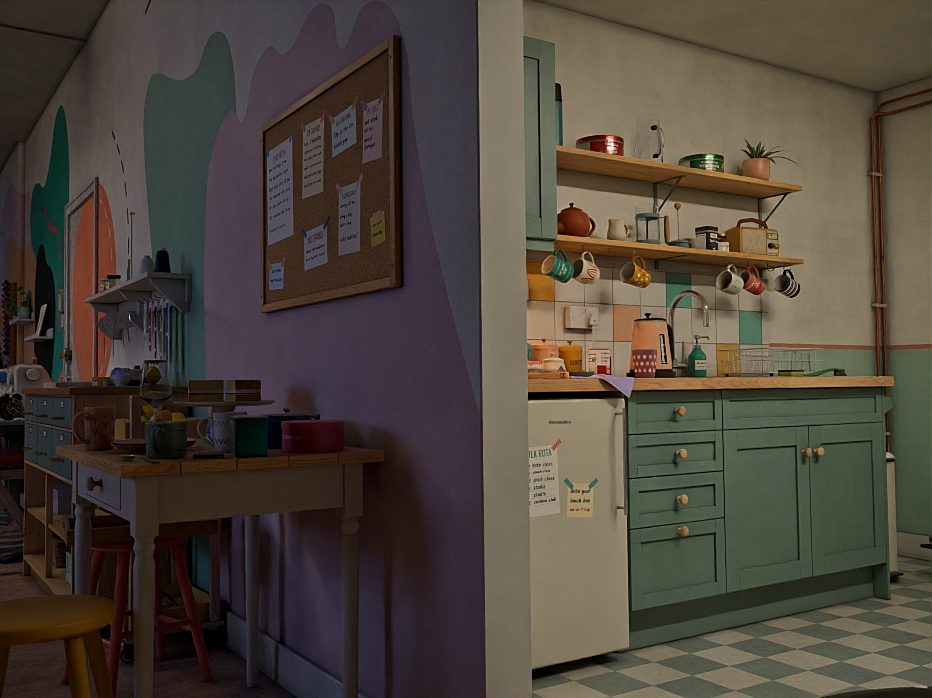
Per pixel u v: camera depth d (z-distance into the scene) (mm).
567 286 3619
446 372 1988
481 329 1881
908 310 4643
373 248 2264
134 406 3003
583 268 3393
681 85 4024
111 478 2108
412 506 2106
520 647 1901
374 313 2281
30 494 4421
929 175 4561
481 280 1885
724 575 3215
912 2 3658
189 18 3687
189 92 3676
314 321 2595
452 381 1967
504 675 1877
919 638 3173
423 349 2073
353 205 2359
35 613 1836
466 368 1920
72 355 5829
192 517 1966
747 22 3836
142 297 4049
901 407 4668
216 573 3142
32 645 3203
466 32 1937
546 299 3560
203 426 3159
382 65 2235
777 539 3386
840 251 4592
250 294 3045
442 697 1984
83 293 5544
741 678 2761
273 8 2897
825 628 3309
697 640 3169
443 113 2013
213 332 3376
